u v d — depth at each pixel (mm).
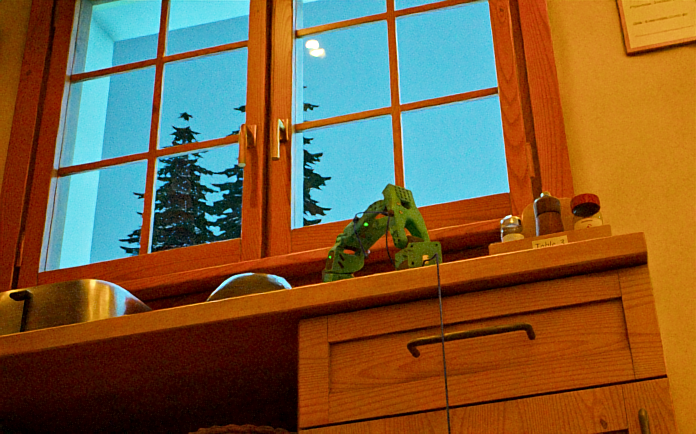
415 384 1157
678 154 1829
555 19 2023
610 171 1841
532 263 1169
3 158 2142
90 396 1435
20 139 2117
